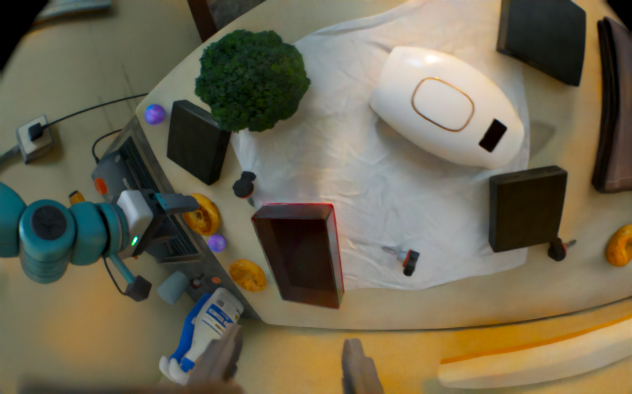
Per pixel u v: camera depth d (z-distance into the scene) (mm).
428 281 361
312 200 330
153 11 503
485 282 332
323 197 321
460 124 167
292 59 178
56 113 297
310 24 192
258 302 548
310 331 568
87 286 405
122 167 368
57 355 280
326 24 189
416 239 322
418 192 278
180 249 523
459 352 389
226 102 171
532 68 150
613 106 107
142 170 392
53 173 322
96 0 235
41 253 107
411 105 176
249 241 421
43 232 111
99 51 366
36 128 226
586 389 194
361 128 253
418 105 173
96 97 407
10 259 205
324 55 211
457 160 197
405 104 178
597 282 254
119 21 388
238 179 343
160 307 606
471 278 335
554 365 203
